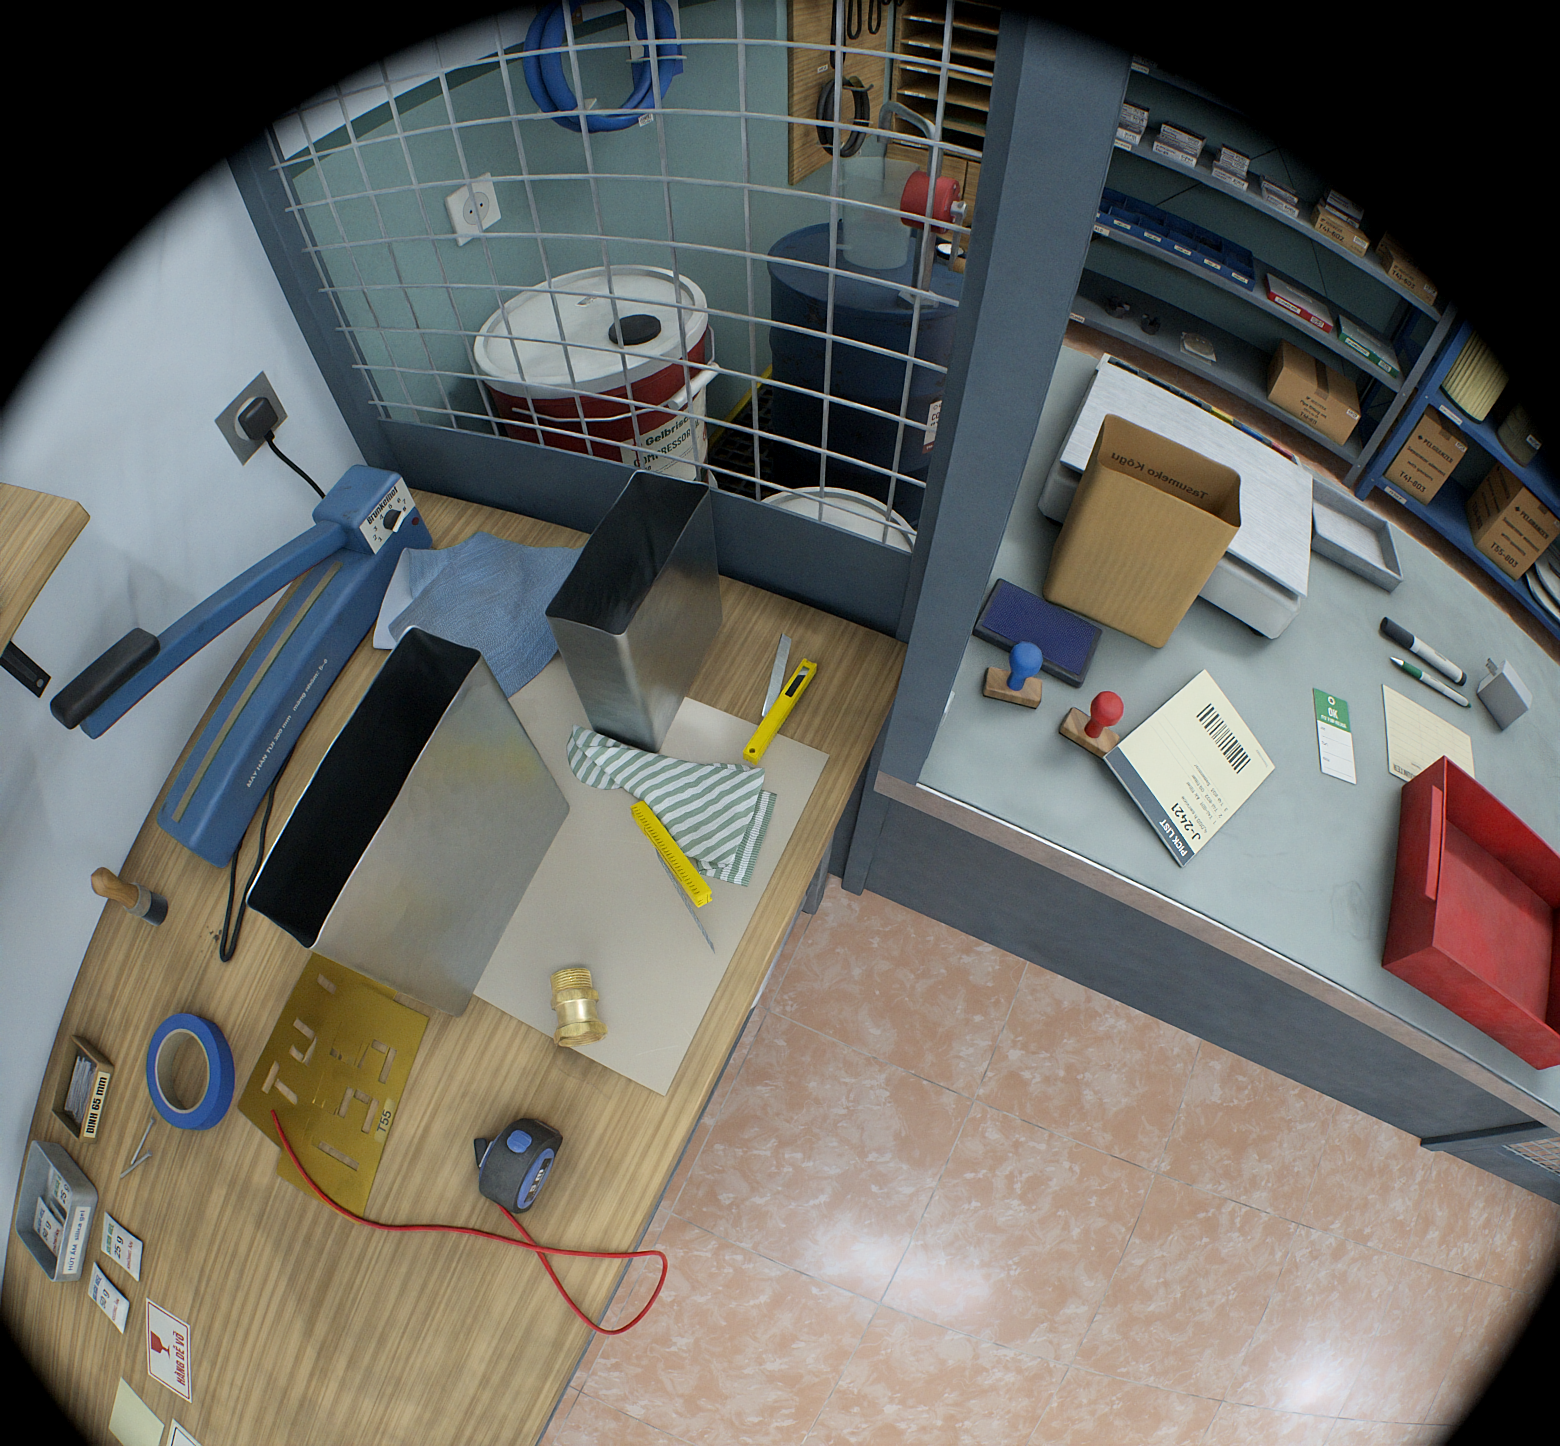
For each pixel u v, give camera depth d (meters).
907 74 1.397
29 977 0.580
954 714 0.615
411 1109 0.622
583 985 0.624
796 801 0.700
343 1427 0.521
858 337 1.099
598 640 0.558
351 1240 0.583
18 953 0.558
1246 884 0.567
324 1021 0.642
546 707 0.734
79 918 0.647
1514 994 0.519
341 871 0.512
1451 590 0.680
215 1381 0.523
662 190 1.010
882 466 1.389
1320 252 1.454
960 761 0.602
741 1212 1.331
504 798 0.575
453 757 0.483
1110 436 0.531
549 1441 1.182
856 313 1.046
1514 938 0.537
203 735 0.658
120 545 0.536
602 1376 1.231
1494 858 0.564
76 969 0.657
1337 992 0.545
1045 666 0.618
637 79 0.747
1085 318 1.943
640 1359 1.243
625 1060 0.633
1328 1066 1.211
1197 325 1.977
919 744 0.538
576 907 0.673
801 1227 1.321
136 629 0.506
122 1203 0.578
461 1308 0.567
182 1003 0.649
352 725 0.463
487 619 0.756
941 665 0.446
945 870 1.260
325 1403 0.528
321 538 0.656
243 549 0.708
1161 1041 1.405
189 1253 0.568
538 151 0.720
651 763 0.698
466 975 0.625
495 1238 0.584
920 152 1.604
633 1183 0.604
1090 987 1.434
